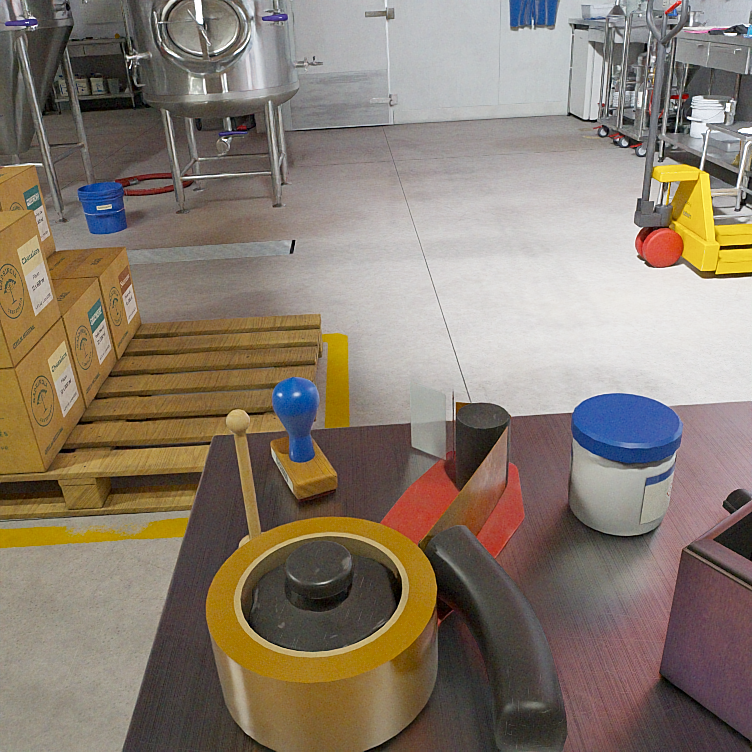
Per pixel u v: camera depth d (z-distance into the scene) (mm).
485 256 3727
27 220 1891
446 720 338
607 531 443
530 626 326
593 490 436
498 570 359
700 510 462
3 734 1382
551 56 7436
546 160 5711
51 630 1614
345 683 302
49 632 1609
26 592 1724
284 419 484
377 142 6784
